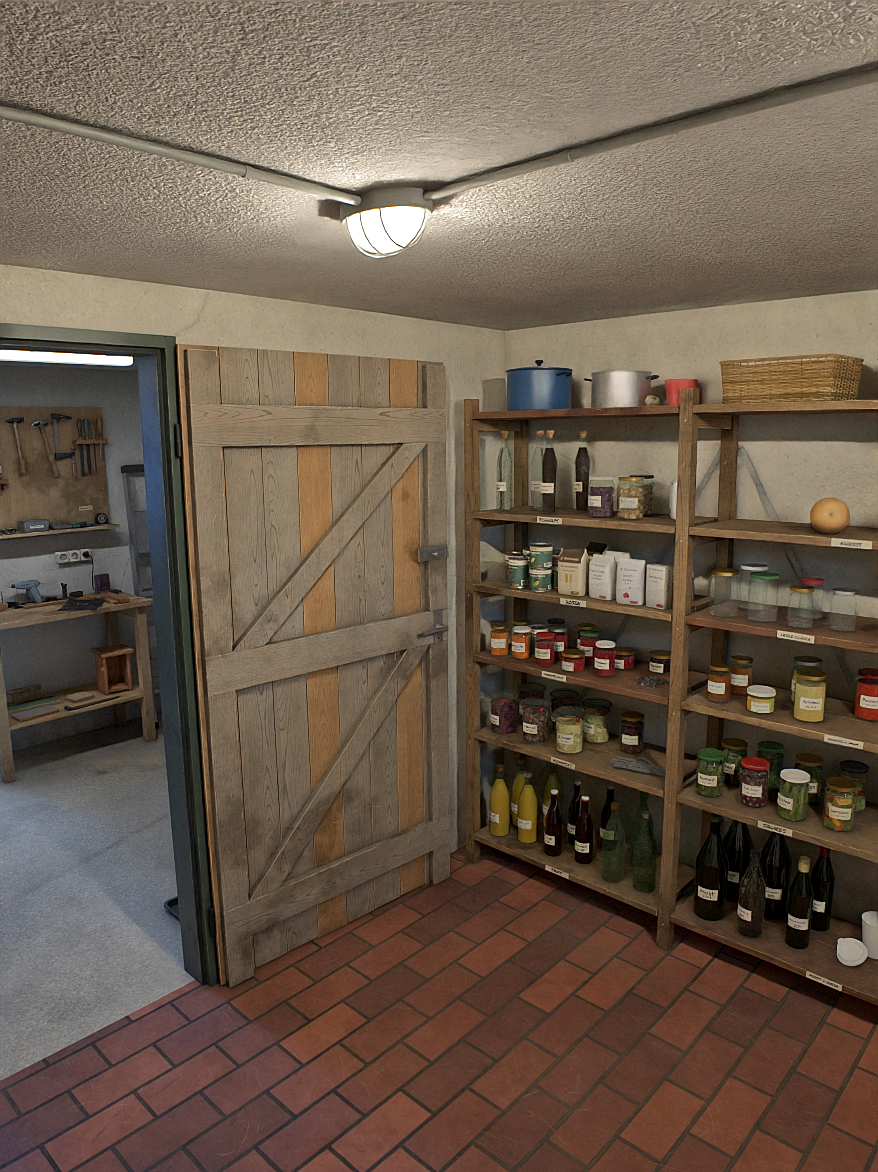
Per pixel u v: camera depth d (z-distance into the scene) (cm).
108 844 346.0
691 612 263.8
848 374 222.8
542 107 103.8
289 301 249.6
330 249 182.6
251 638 243.6
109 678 470.0
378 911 296.1
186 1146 193.1
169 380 222.2
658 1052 223.6
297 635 258.2
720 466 267.3
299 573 252.9
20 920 288.6
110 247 175.3
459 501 318.5
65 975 258.2
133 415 484.3
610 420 300.0
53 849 341.2
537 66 91.9
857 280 219.1
